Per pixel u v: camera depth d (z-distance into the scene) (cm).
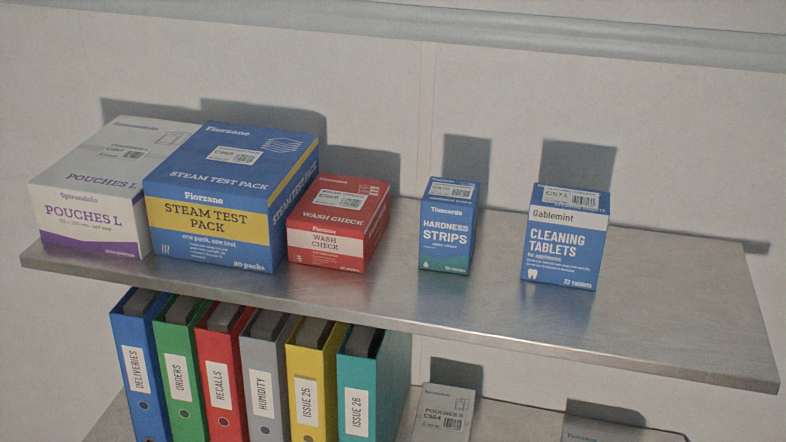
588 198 99.1
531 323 96.0
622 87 105.9
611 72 105.3
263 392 110.1
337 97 117.4
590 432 127.7
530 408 137.7
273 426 113.2
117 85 126.1
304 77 117.1
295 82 117.9
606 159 111.7
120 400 138.3
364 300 99.7
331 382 110.1
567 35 103.6
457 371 138.8
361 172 123.0
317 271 105.1
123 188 104.2
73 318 157.0
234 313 111.9
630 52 102.6
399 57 111.7
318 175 114.1
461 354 136.6
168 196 102.3
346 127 119.6
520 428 133.6
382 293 101.0
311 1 110.1
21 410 177.0
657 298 100.7
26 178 141.2
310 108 119.5
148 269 105.1
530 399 137.9
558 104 109.4
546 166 114.6
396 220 116.7
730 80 101.9
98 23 121.2
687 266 107.0
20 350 166.3
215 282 102.7
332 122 119.8
